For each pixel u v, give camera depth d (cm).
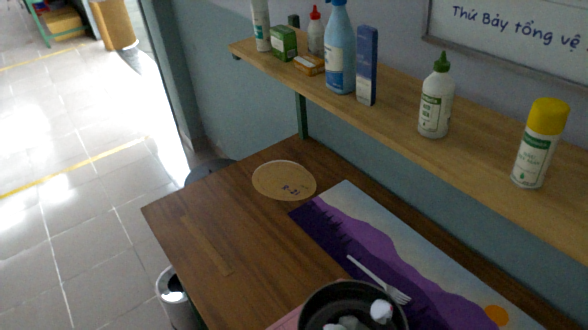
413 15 101.3
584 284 91.9
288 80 106.6
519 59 82.6
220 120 267.6
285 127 189.8
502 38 83.7
